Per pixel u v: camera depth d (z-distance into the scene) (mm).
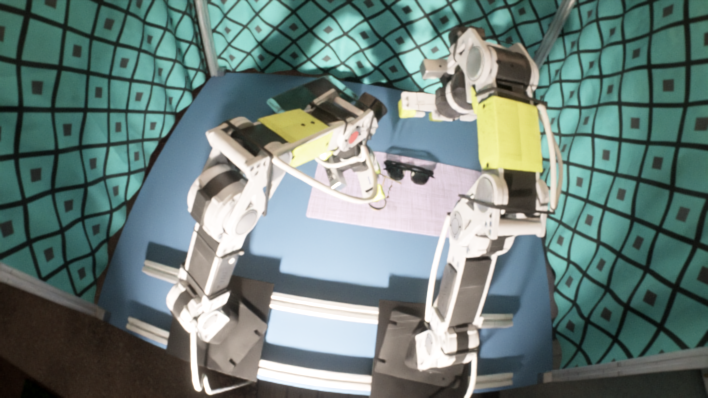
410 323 528
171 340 458
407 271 632
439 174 785
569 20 561
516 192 263
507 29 696
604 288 449
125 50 483
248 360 466
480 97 289
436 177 779
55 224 365
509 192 262
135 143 632
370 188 542
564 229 630
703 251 218
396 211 709
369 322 558
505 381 478
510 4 614
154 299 526
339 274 614
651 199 347
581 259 560
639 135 383
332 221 679
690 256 241
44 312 965
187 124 803
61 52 294
